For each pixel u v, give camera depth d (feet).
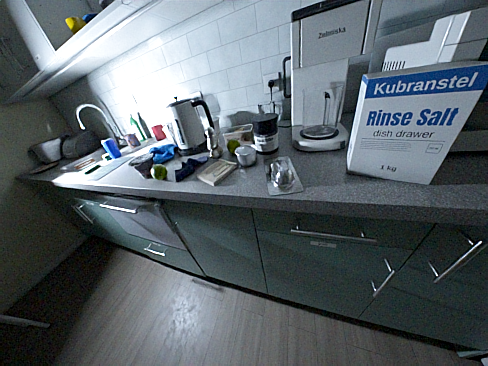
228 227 1.793
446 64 0.737
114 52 2.771
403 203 0.846
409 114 0.799
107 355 2.665
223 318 2.839
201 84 2.814
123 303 3.401
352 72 2.038
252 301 2.977
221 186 1.399
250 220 1.581
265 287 2.478
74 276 4.263
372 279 1.493
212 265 2.679
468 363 1.797
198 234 2.158
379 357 2.042
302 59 1.167
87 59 2.698
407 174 0.943
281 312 2.736
